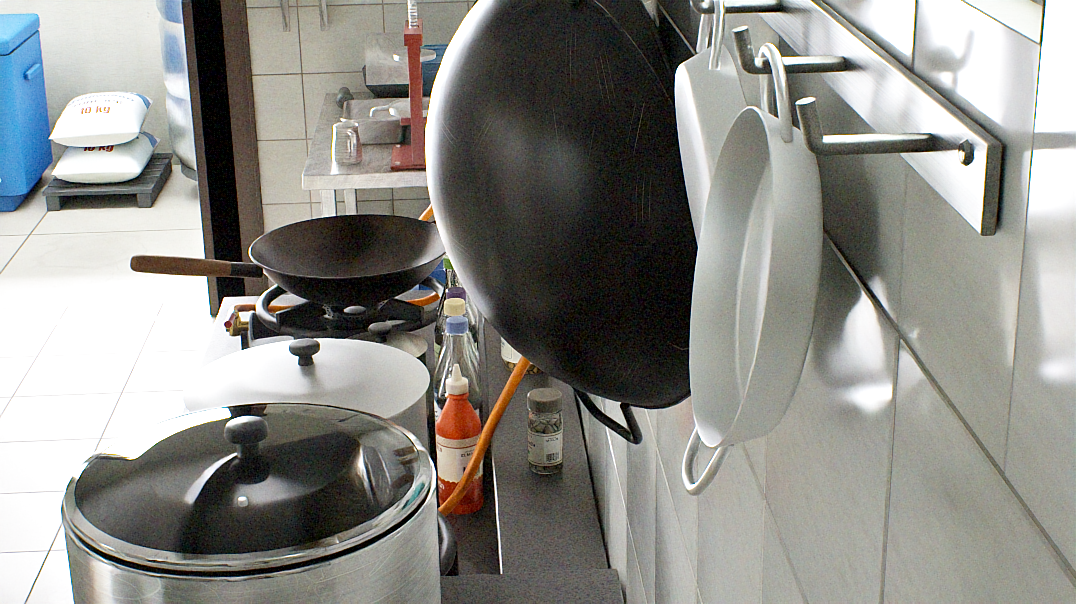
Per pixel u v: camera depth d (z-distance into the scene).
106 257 5.666
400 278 2.829
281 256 3.025
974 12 0.533
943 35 0.567
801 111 0.557
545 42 1.081
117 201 6.304
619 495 1.859
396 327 2.846
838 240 0.739
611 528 1.979
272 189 4.993
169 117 6.186
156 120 6.722
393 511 1.444
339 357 2.051
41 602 3.490
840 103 0.724
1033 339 0.488
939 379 0.588
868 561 0.703
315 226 3.098
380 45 4.234
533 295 1.119
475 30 1.144
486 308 1.192
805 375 0.819
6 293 5.336
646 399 1.174
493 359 2.636
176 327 5.017
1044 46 0.471
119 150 6.216
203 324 5.036
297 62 4.866
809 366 0.808
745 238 0.782
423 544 1.487
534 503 2.162
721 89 0.795
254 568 1.370
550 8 1.092
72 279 5.455
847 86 0.682
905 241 0.625
